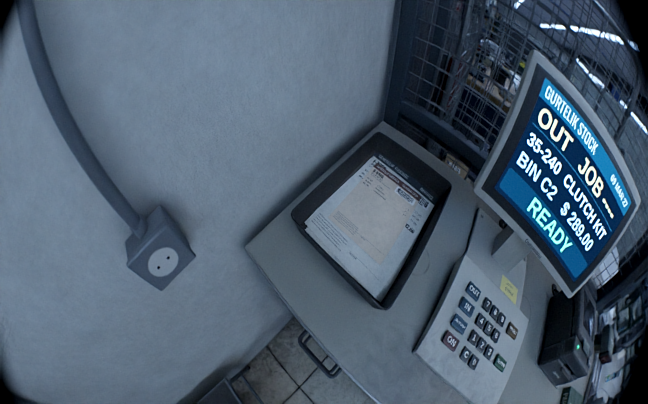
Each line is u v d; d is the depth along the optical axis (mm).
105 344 217
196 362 558
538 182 203
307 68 345
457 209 465
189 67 195
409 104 565
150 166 214
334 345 324
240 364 944
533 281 326
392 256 402
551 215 191
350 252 411
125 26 104
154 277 223
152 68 158
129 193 201
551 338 202
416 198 476
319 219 454
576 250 146
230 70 242
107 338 221
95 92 110
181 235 264
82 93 96
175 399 561
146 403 401
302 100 382
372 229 435
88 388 167
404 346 312
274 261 412
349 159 490
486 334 267
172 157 238
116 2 80
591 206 108
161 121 201
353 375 294
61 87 67
